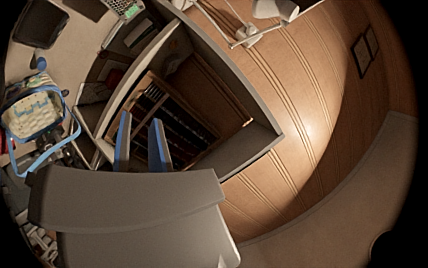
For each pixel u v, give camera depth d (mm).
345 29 270
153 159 80
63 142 144
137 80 301
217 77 457
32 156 263
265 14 170
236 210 683
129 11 148
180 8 327
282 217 713
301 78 420
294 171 562
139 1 140
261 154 291
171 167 69
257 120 407
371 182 304
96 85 349
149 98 338
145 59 250
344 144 485
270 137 299
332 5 235
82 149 392
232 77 280
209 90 475
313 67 394
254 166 565
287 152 530
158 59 295
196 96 486
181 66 453
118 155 52
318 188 604
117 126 346
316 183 587
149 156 90
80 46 178
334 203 527
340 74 373
